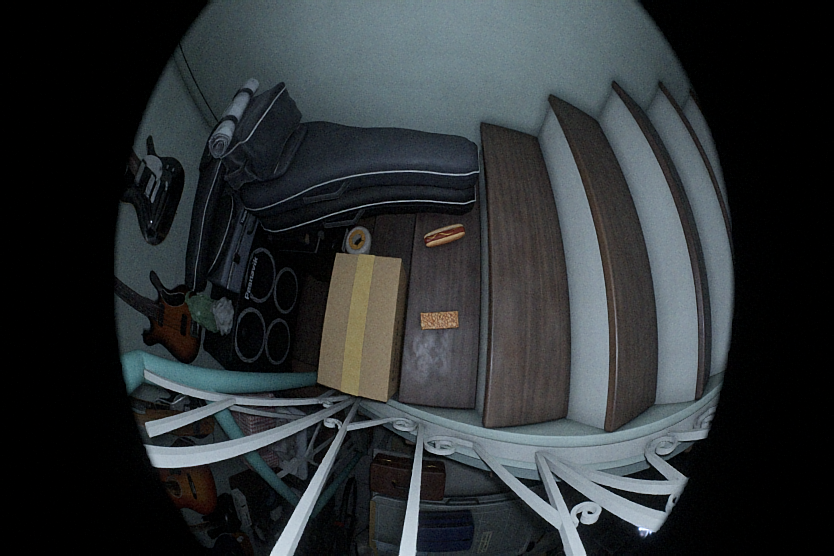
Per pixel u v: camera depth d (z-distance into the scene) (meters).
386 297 0.487
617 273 0.270
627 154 0.317
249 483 0.567
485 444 0.363
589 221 0.362
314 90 0.516
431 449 0.343
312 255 0.835
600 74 0.279
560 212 0.499
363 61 0.450
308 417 0.343
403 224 0.915
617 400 0.205
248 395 0.581
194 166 0.414
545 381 0.391
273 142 0.433
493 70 0.444
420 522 0.523
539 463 0.243
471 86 0.512
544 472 0.207
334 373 0.438
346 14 0.294
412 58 0.448
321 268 0.983
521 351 0.414
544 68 0.375
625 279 0.266
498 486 0.690
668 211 0.186
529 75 0.418
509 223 0.501
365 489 1.415
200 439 0.370
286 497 0.391
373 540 0.510
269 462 0.572
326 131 0.530
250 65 0.313
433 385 0.566
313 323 1.160
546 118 0.521
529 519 0.540
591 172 0.339
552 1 0.170
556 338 0.417
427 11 0.308
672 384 0.133
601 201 0.316
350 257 0.517
